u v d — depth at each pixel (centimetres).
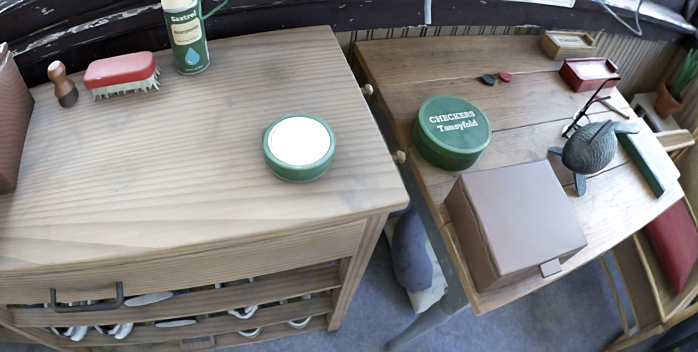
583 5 75.4
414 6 71.9
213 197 42.2
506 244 44.2
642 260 86.5
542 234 45.3
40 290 38.9
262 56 57.2
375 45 77.3
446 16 76.0
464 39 82.5
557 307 118.9
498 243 44.2
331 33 62.1
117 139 45.8
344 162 46.5
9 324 52.3
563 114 71.2
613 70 78.1
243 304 67.4
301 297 109.3
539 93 74.1
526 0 61.6
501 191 48.9
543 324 115.0
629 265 95.4
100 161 43.5
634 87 132.1
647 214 57.5
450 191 53.4
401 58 75.5
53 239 36.1
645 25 93.6
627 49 106.5
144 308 64.0
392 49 77.0
